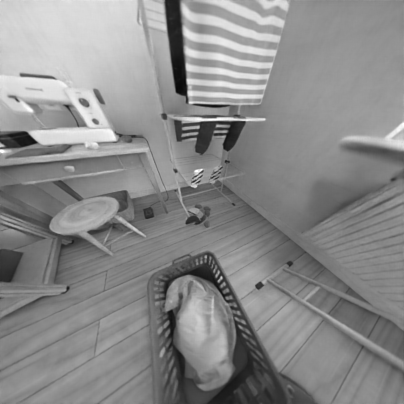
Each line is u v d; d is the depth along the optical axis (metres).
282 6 0.391
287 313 0.609
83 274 0.730
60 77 0.614
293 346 0.523
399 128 0.439
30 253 0.694
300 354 0.506
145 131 0.949
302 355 0.504
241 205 1.303
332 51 0.486
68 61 0.592
